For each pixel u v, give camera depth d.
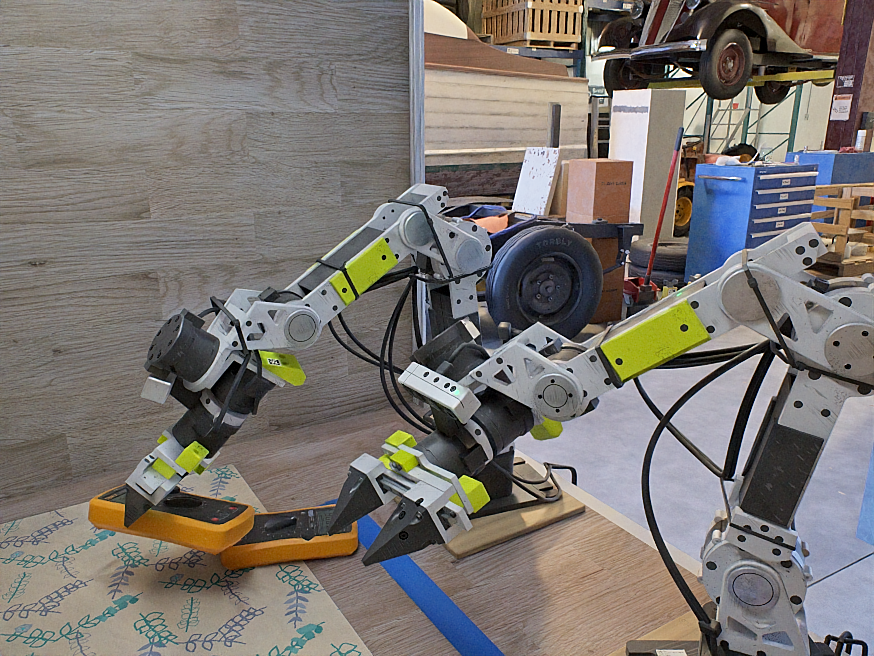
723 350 0.643
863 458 2.800
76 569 0.886
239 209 1.128
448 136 5.702
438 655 0.743
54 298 1.019
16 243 0.977
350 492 0.688
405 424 1.303
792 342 0.544
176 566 0.890
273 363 0.795
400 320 1.344
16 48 0.925
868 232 6.576
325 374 1.286
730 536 0.605
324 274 0.818
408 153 1.266
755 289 0.540
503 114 5.914
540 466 1.152
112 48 0.981
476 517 0.978
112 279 1.053
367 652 0.746
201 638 0.767
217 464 1.154
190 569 0.884
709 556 0.625
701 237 4.940
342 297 0.805
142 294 1.081
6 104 0.933
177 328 0.730
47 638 0.770
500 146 5.997
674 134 6.311
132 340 1.090
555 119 6.000
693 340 0.576
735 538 0.603
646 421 3.135
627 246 4.400
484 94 5.772
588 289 4.095
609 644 0.759
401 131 1.248
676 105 6.235
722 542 0.620
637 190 6.334
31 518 0.999
